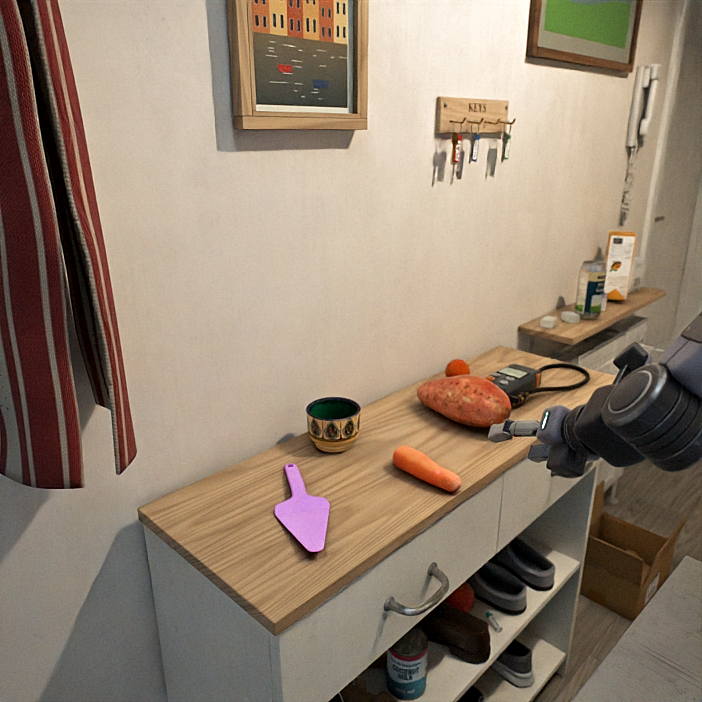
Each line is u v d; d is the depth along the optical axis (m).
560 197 1.575
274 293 0.957
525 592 1.298
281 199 0.924
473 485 0.906
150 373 0.832
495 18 1.200
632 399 0.425
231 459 0.974
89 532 0.822
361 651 0.796
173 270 0.820
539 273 1.591
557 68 1.414
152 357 0.828
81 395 0.768
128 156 0.740
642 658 0.821
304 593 0.689
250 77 0.805
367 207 1.064
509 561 1.411
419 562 0.851
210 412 0.922
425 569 0.868
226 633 0.754
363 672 1.161
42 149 0.524
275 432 1.031
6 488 0.728
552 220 1.573
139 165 0.753
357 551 0.758
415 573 0.850
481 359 1.397
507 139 1.270
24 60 0.502
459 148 1.165
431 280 1.252
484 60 1.206
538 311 1.638
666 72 1.887
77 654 0.853
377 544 0.771
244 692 0.760
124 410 0.637
